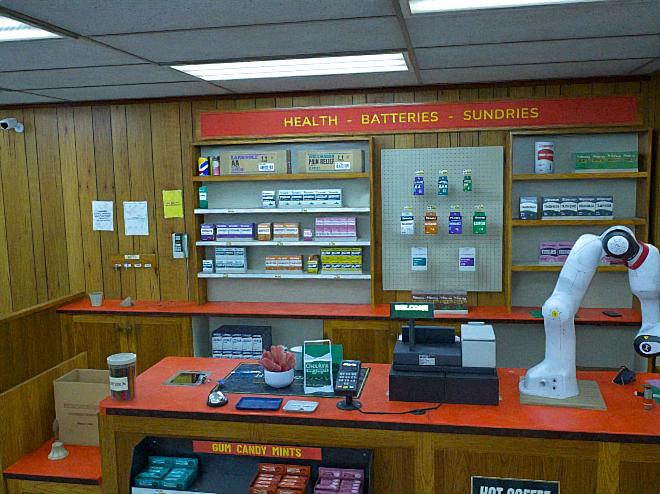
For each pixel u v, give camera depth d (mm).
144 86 3763
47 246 4632
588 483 2129
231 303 4346
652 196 3717
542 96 3851
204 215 4367
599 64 3329
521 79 3829
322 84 3844
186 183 4374
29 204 4617
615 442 2074
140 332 4228
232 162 4130
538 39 2630
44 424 2795
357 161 3979
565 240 3947
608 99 3784
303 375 2680
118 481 2464
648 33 2559
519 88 3898
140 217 4465
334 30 2376
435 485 2229
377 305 4177
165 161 4382
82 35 2365
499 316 3792
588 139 3851
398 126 4031
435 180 4040
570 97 3822
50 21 2142
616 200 3864
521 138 3922
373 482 2237
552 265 3809
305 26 2300
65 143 4505
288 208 4086
